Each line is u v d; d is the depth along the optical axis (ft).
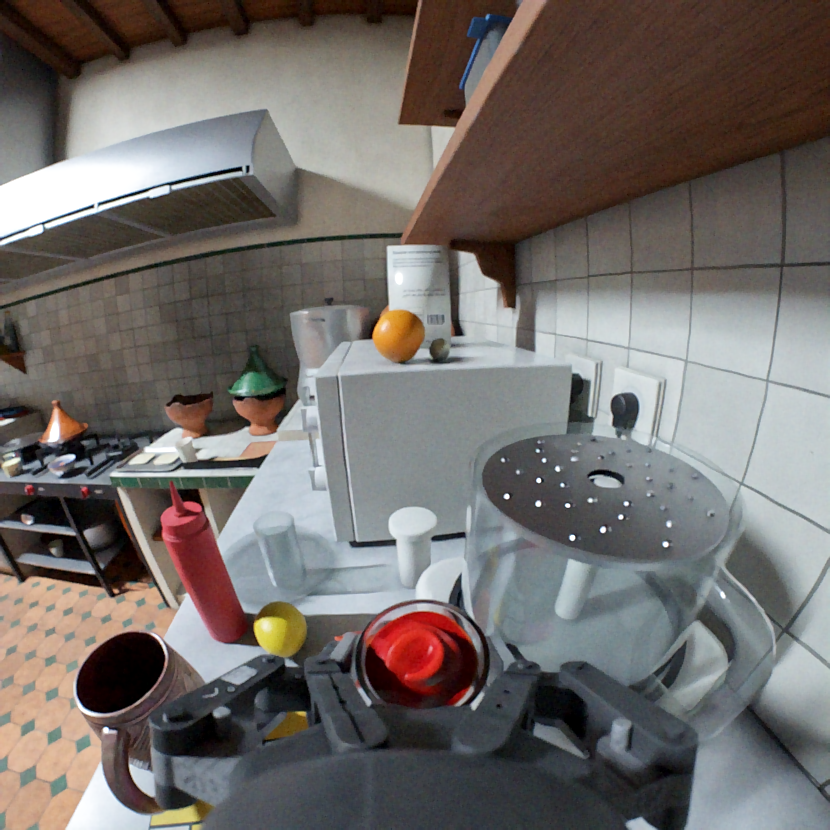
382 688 0.371
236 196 3.104
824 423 0.478
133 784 0.336
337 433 1.426
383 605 1.240
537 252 1.959
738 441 0.744
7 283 3.548
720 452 0.814
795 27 0.181
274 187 3.314
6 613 2.947
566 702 0.272
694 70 0.328
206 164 2.463
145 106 3.539
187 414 4.235
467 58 1.317
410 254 1.877
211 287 4.716
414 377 1.394
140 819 0.380
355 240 4.823
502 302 2.658
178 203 2.882
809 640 0.440
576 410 1.731
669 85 0.385
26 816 1.051
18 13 1.708
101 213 2.449
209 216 3.557
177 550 0.847
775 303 0.583
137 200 2.472
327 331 3.298
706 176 0.696
